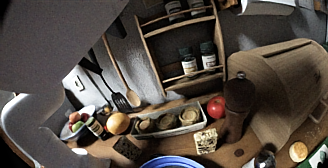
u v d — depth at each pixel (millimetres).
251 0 105
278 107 78
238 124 127
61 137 199
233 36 256
